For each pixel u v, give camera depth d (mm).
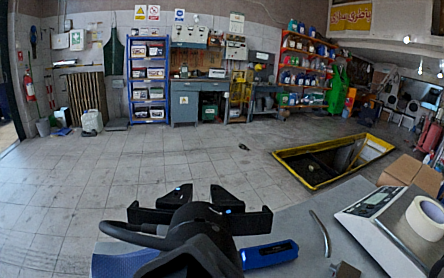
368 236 242
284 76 3497
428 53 1784
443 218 148
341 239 288
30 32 1614
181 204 156
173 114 2733
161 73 2691
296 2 3200
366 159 3159
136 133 2528
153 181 1583
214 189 218
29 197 971
